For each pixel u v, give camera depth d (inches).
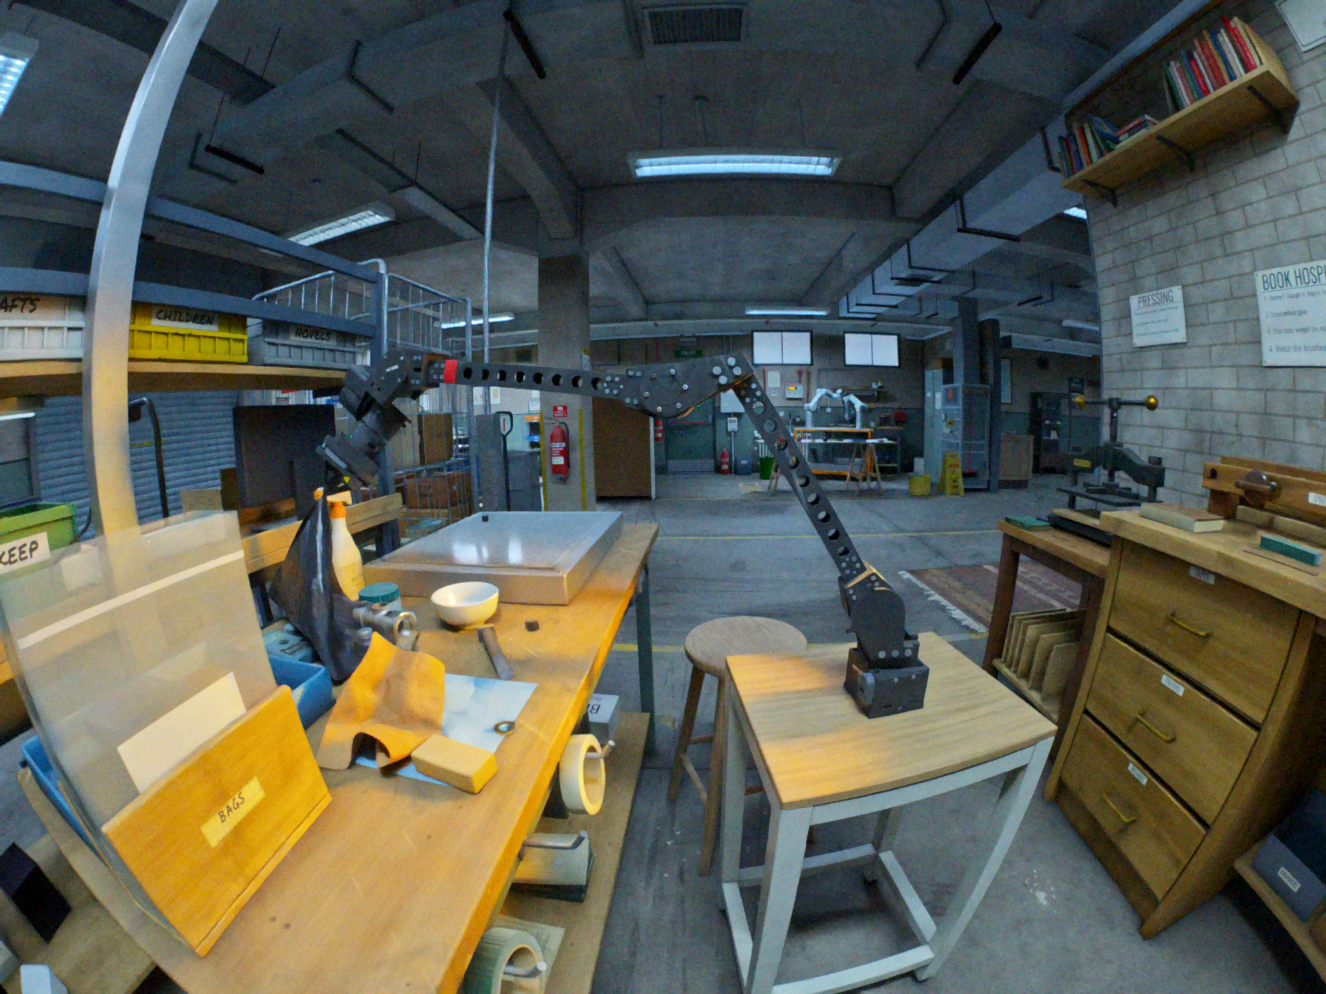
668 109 109.22
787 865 18.90
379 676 18.37
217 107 60.46
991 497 239.45
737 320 343.05
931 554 144.24
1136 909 21.05
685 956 30.22
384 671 18.71
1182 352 43.51
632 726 56.05
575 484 173.76
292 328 39.58
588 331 177.39
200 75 38.91
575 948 25.79
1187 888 15.94
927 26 47.58
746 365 22.39
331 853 10.38
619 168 143.98
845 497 252.34
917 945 27.77
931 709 23.50
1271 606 16.63
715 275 282.23
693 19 53.07
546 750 17.33
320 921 7.77
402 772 14.98
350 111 62.81
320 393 54.48
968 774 19.17
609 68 89.46
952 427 265.76
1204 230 33.68
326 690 18.24
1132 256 49.95
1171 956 13.69
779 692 27.03
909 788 18.85
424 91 63.60
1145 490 53.90
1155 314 47.55
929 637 32.17
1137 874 23.21
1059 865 31.09
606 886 32.19
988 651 68.14
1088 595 64.22
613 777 46.58
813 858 35.72
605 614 31.21
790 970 27.87
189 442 139.07
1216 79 17.40
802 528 186.70
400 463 68.73
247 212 117.25
